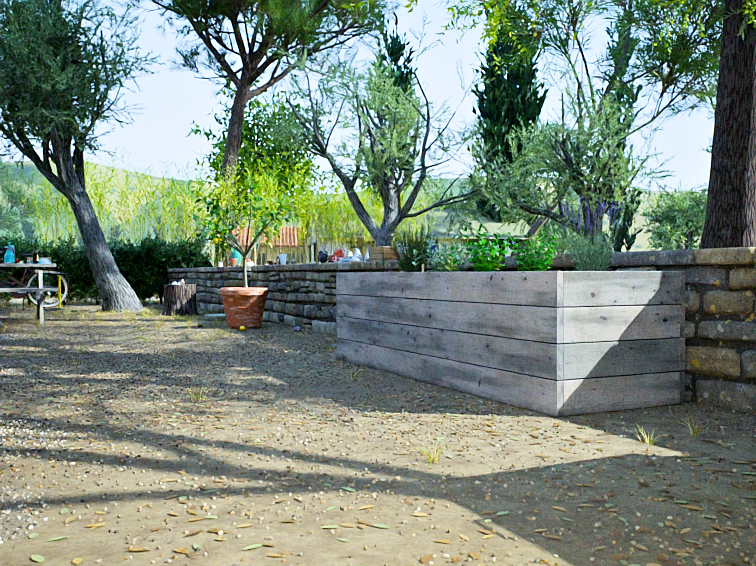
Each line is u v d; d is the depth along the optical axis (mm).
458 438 2748
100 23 11634
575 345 3196
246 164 28715
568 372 3181
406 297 4358
